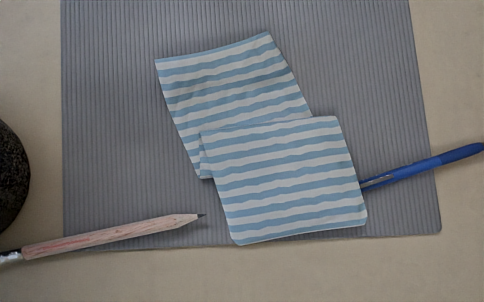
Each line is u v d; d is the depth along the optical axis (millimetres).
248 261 478
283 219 465
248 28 517
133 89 502
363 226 483
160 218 465
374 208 487
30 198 483
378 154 496
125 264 475
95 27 512
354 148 497
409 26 522
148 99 500
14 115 498
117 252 476
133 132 494
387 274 480
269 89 500
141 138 493
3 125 465
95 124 494
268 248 481
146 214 480
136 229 462
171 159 490
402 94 508
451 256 484
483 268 483
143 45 510
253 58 481
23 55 509
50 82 505
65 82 501
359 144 498
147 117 497
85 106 497
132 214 479
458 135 507
